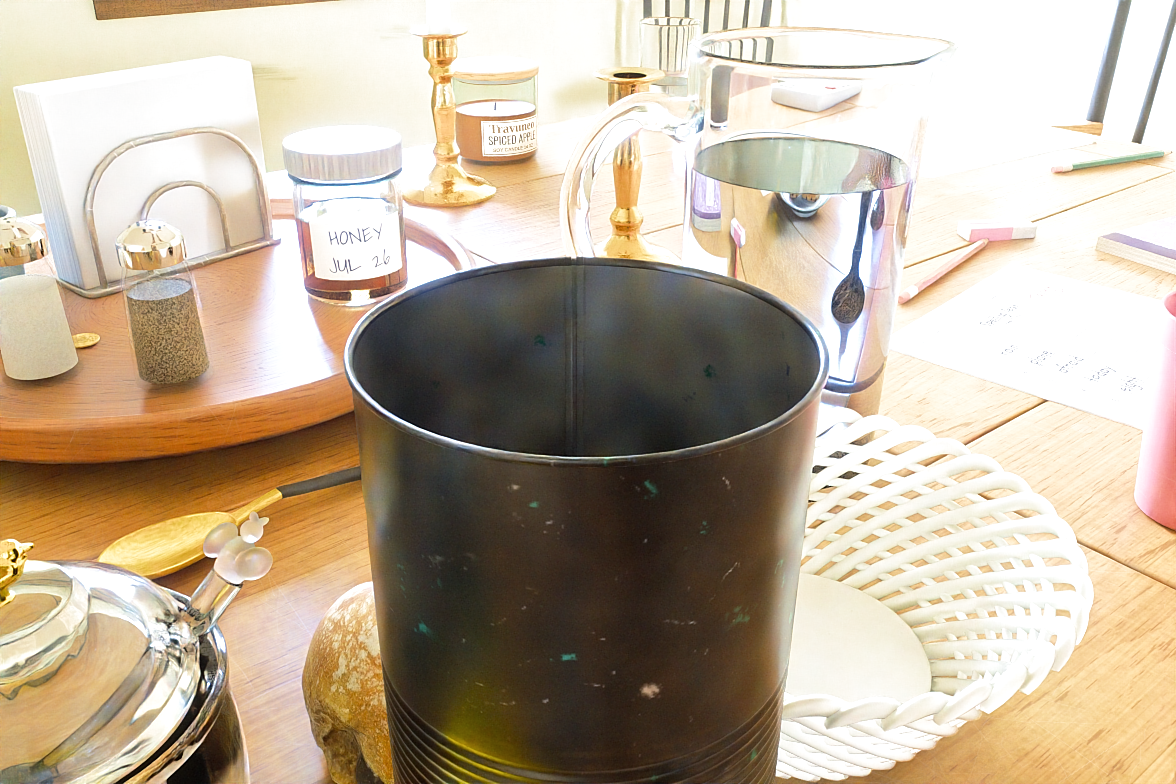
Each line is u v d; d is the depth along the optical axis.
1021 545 0.401
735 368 0.263
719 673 0.212
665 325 0.271
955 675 0.406
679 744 0.216
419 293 0.250
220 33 2.529
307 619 0.452
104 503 0.532
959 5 2.728
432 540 0.199
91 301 0.675
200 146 0.713
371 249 0.652
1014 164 1.118
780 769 0.358
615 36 3.282
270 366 0.591
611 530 0.187
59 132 0.638
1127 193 1.024
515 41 3.059
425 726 0.227
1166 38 1.526
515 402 0.282
